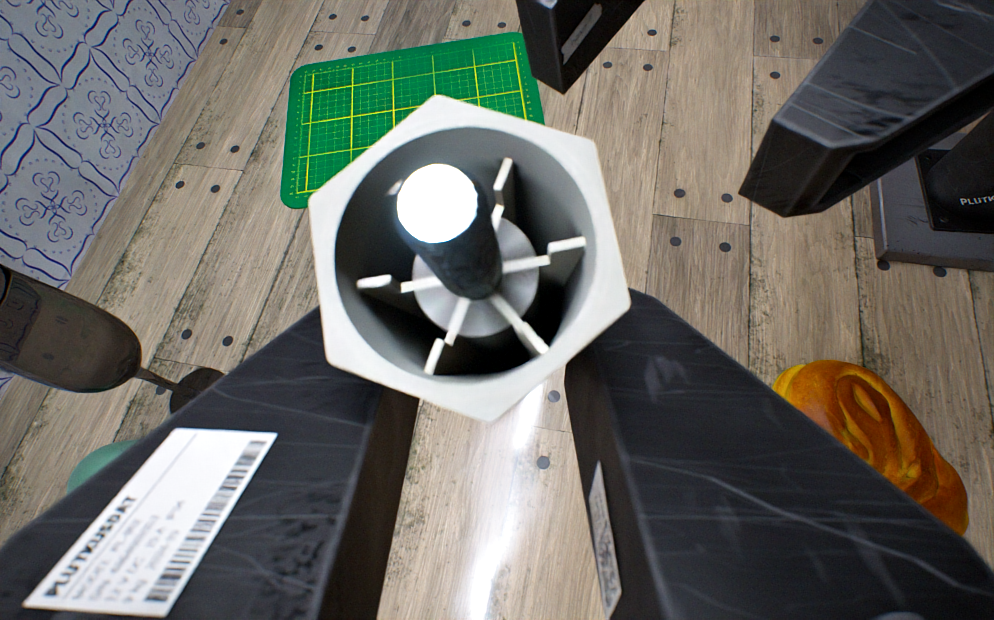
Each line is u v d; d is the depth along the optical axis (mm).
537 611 390
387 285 73
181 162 610
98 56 553
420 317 100
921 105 79
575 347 62
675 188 528
